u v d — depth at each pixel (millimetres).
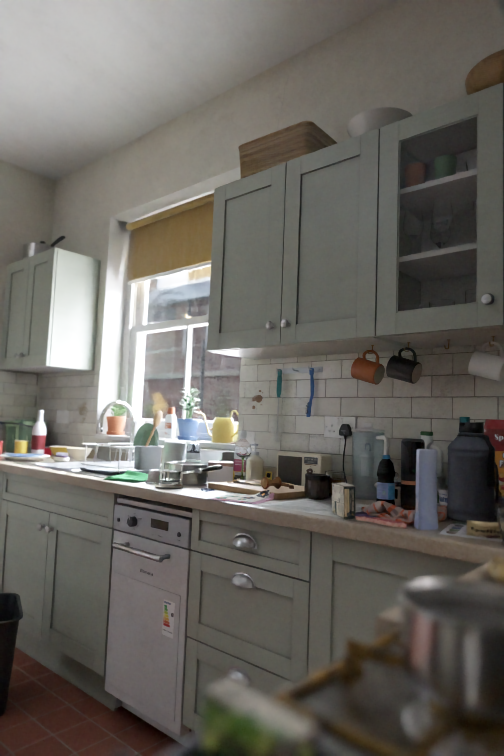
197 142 2981
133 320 3539
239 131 2766
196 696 1789
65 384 3668
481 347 1862
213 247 2346
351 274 1878
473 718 458
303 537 1556
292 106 2542
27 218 3861
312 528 1491
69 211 3856
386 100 2207
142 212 3395
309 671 1504
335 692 544
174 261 3220
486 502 1493
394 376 1862
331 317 1917
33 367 3404
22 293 3523
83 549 2304
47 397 3815
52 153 3612
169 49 2558
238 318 2220
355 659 571
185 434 2871
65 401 3649
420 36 2130
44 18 2390
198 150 2969
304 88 2503
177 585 1887
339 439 2205
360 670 570
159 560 1875
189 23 2386
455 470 1531
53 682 2377
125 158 3440
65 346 3323
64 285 3329
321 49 2457
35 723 2055
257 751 350
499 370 1624
